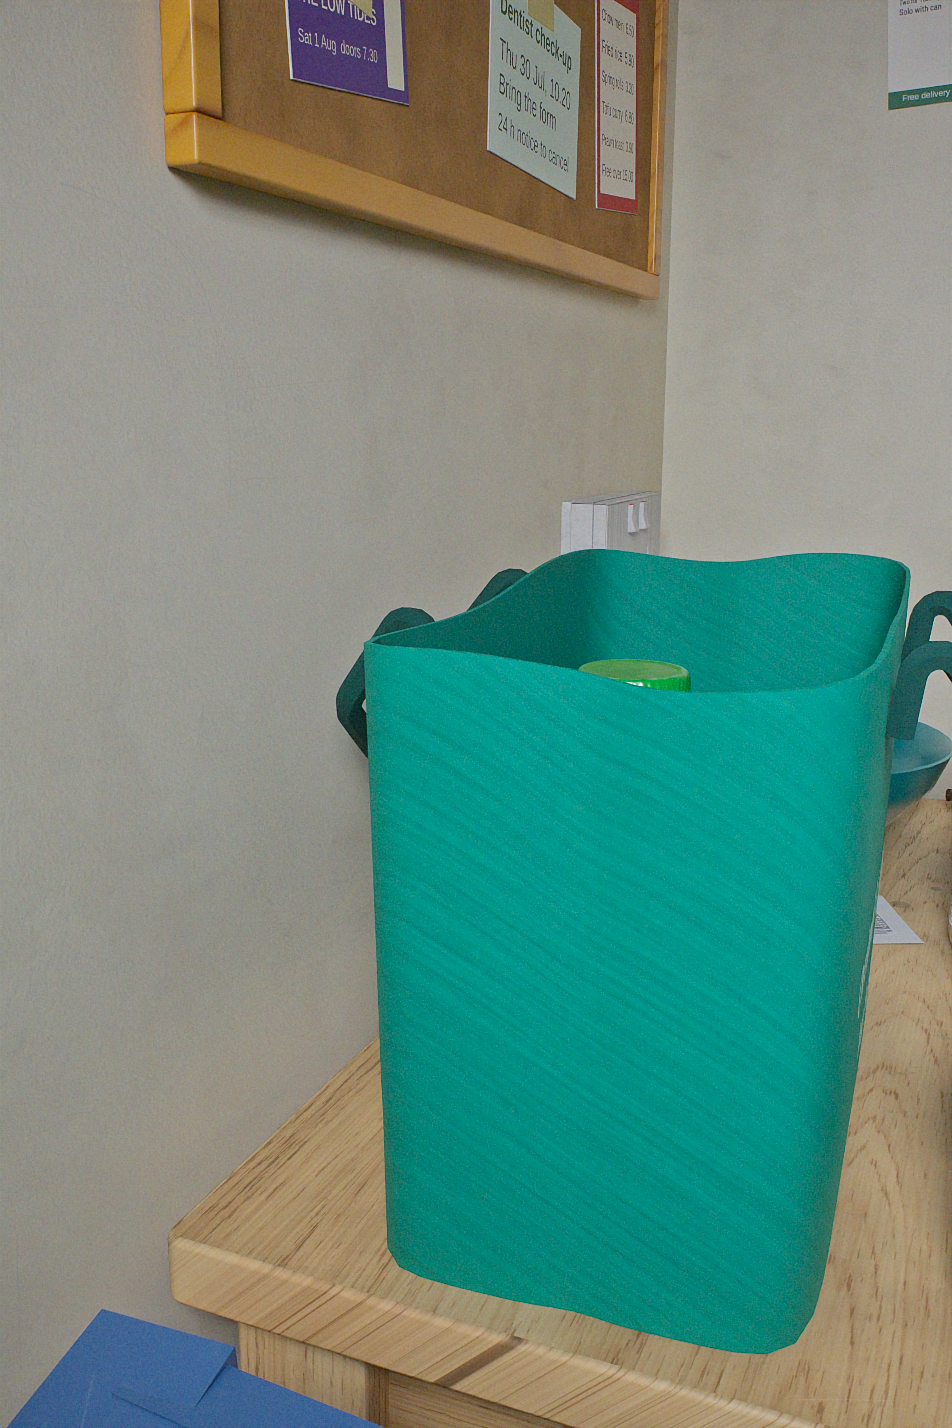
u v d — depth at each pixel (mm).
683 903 411
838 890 404
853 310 1059
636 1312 454
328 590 615
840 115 1031
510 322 791
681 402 1130
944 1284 480
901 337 1049
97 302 445
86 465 449
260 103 506
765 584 716
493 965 439
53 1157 467
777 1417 416
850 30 1015
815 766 388
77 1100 477
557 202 818
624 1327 457
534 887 429
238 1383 269
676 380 1128
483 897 434
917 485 1069
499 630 583
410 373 673
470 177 693
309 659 605
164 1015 524
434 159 652
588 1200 452
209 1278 501
